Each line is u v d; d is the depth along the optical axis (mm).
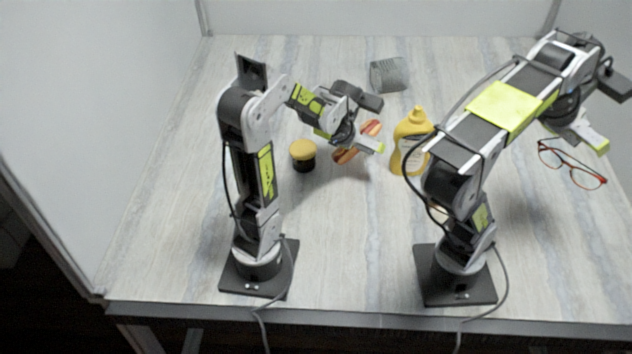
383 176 1151
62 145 856
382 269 972
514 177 1136
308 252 1006
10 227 1970
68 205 880
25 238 2066
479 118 618
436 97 1358
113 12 1023
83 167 926
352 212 1077
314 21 1577
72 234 896
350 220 1062
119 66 1057
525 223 1041
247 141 706
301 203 1100
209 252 1014
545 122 790
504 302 913
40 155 796
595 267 960
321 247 1014
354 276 963
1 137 706
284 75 708
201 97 1392
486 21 1536
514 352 1680
